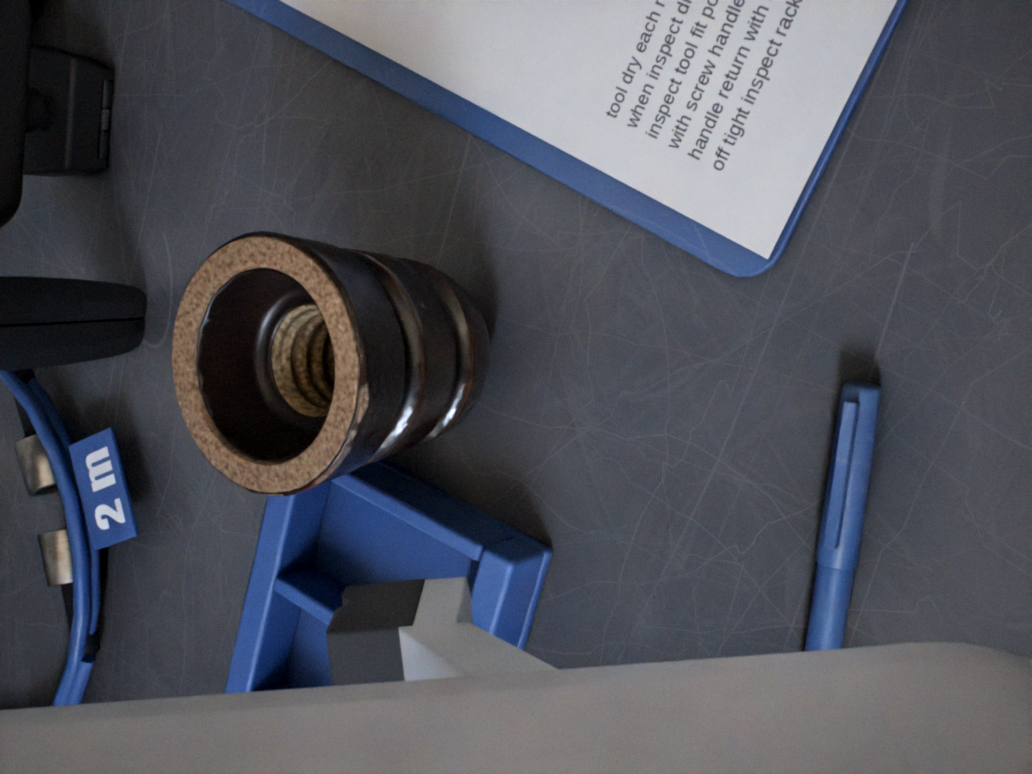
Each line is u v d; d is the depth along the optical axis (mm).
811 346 315
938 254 295
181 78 445
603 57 340
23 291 413
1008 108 283
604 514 355
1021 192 283
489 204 370
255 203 428
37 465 484
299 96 412
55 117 457
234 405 329
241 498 444
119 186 470
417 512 365
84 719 90
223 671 457
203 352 326
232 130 432
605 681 89
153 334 465
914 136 296
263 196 426
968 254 291
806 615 321
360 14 389
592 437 355
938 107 292
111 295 446
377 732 84
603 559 356
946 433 297
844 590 307
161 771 81
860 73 299
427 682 93
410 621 128
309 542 411
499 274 370
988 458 292
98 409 488
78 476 476
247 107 427
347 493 406
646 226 337
